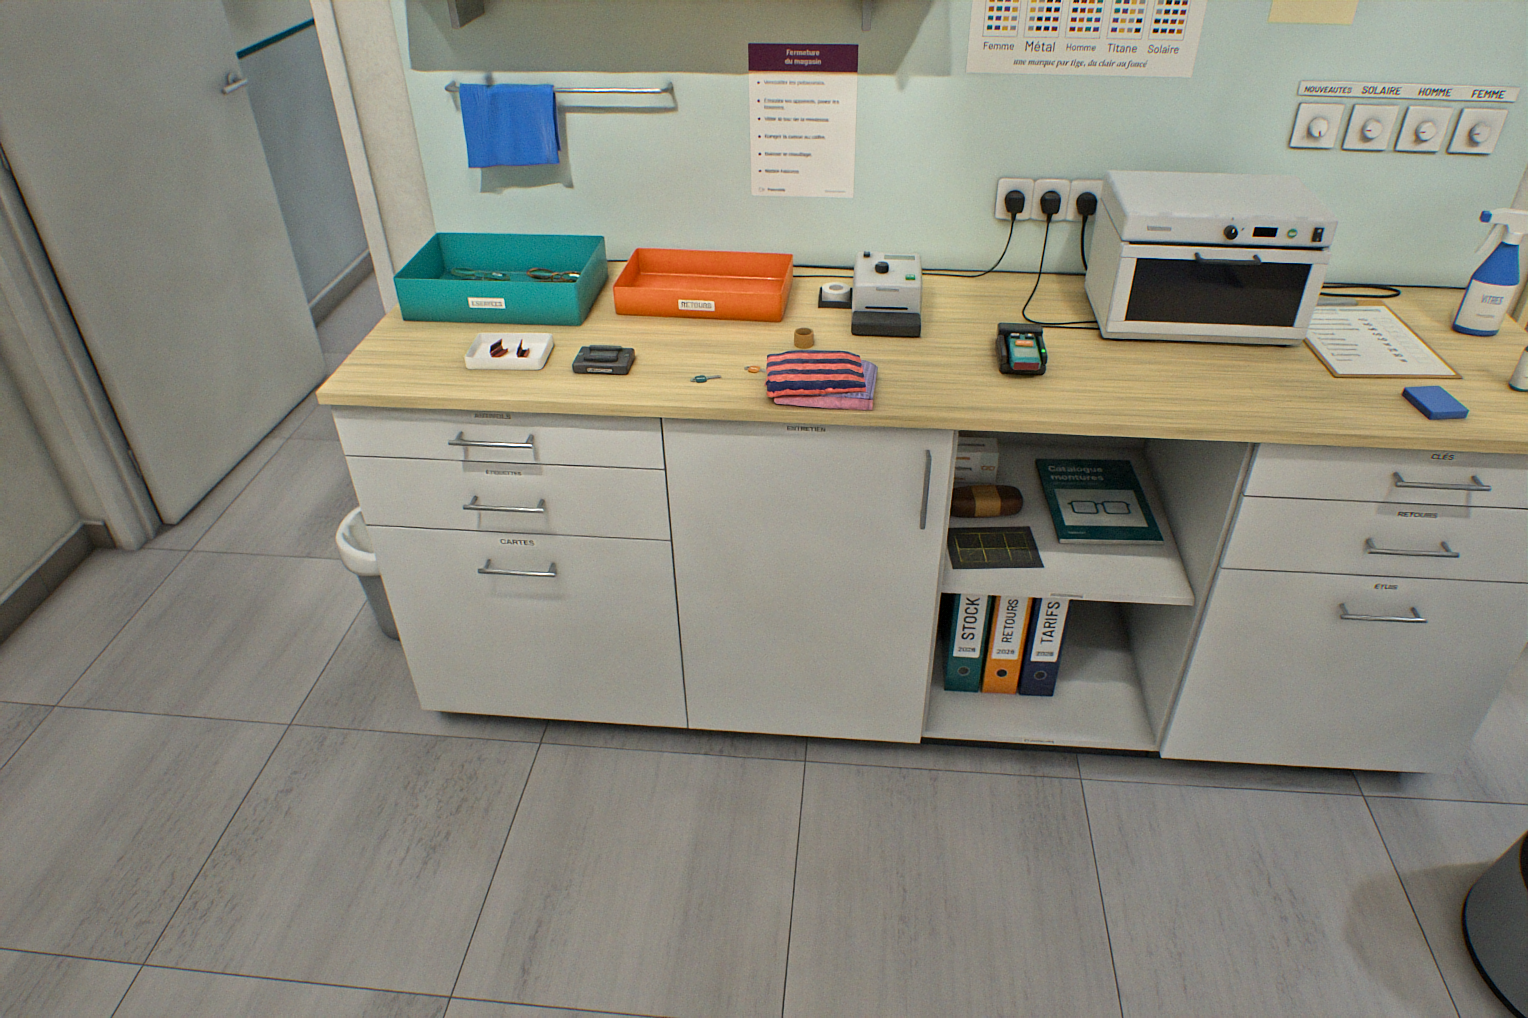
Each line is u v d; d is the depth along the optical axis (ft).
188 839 6.878
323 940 6.278
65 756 7.465
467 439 6.023
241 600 8.874
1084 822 6.938
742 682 6.987
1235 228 5.716
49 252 8.147
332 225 13.531
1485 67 6.060
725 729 7.280
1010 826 6.920
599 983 6.049
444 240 7.062
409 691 7.985
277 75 12.075
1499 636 6.156
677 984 6.041
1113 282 6.019
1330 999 5.902
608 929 6.334
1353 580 6.015
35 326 8.121
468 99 6.556
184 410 9.728
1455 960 6.076
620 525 6.291
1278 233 5.751
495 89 6.518
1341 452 5.527
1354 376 5.863
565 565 6.522
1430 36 5.995
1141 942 6.219
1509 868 5.937
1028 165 6.674
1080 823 6.932
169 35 9.104
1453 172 6.432
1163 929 6.287
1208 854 6.717
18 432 8.563
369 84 6.790
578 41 6.484
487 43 6.541
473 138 6.703
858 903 6.465
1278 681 6.532
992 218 6.902
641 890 6.554
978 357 6.103
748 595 6.524
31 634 8.537
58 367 8.385
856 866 6.683
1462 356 6.075
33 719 7.761
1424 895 6.437
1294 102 6.288
